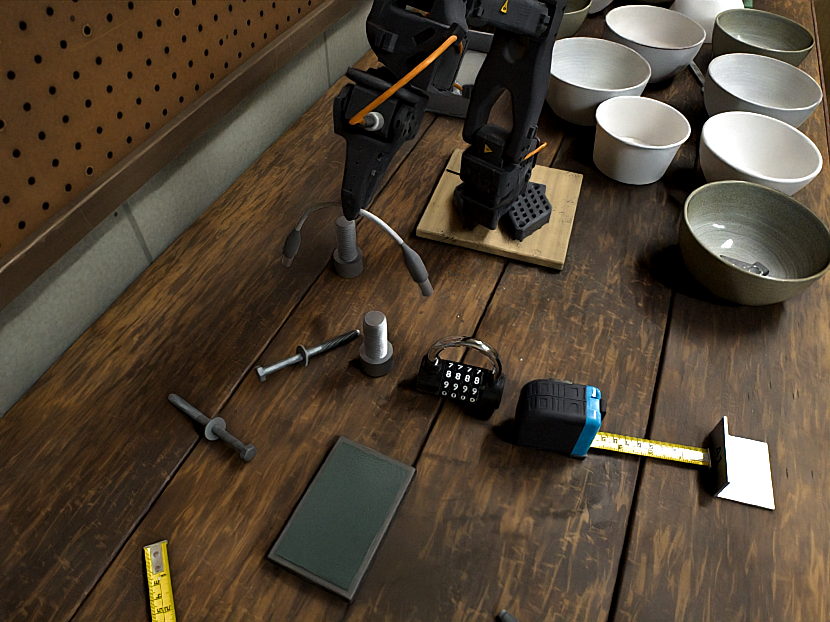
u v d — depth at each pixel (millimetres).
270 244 646
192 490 462
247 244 645
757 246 636
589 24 1022
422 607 411
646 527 449
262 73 667
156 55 525
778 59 834
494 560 433
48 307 521
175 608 406
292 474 473
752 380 539
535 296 603
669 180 734
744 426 508
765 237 634
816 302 604
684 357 555
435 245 648
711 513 457
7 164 424
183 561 427
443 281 614
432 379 497
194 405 513
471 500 462
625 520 453
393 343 560
